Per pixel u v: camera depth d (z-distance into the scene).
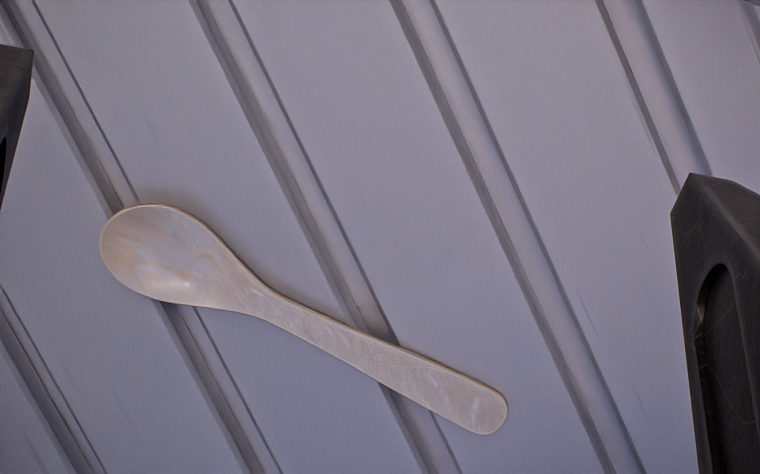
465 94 0.420
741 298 0.118
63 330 0.441
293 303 0.427
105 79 0.415
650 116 0.412
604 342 0.428
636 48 0.412
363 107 0.411
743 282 0.118
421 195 0.418
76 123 0.429
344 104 0.412
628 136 0.408
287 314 0.428
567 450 0.440
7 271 0.436
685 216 0.134
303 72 0.410
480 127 0.423
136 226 0.422
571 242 0.419
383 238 0.423
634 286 0.422
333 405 0.442
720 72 0.400
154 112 0.417
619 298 0.423
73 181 0.426
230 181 0.422
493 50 0.403
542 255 0.434
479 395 0.434
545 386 0.434
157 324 0.438
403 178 0.417
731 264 0.121
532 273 0.436
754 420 0.114
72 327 0.441
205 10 0.412
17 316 0.442
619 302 0.424
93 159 0.431
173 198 0.425
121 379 0.445
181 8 0.407
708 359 0.125
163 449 0.451
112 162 0.436
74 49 0.413
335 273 0.435
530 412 0.437
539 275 0.436
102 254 0.421
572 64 0.403
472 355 0.433
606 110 0.406
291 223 0.424
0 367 0.447
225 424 0.449
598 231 0.417
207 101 0.415
